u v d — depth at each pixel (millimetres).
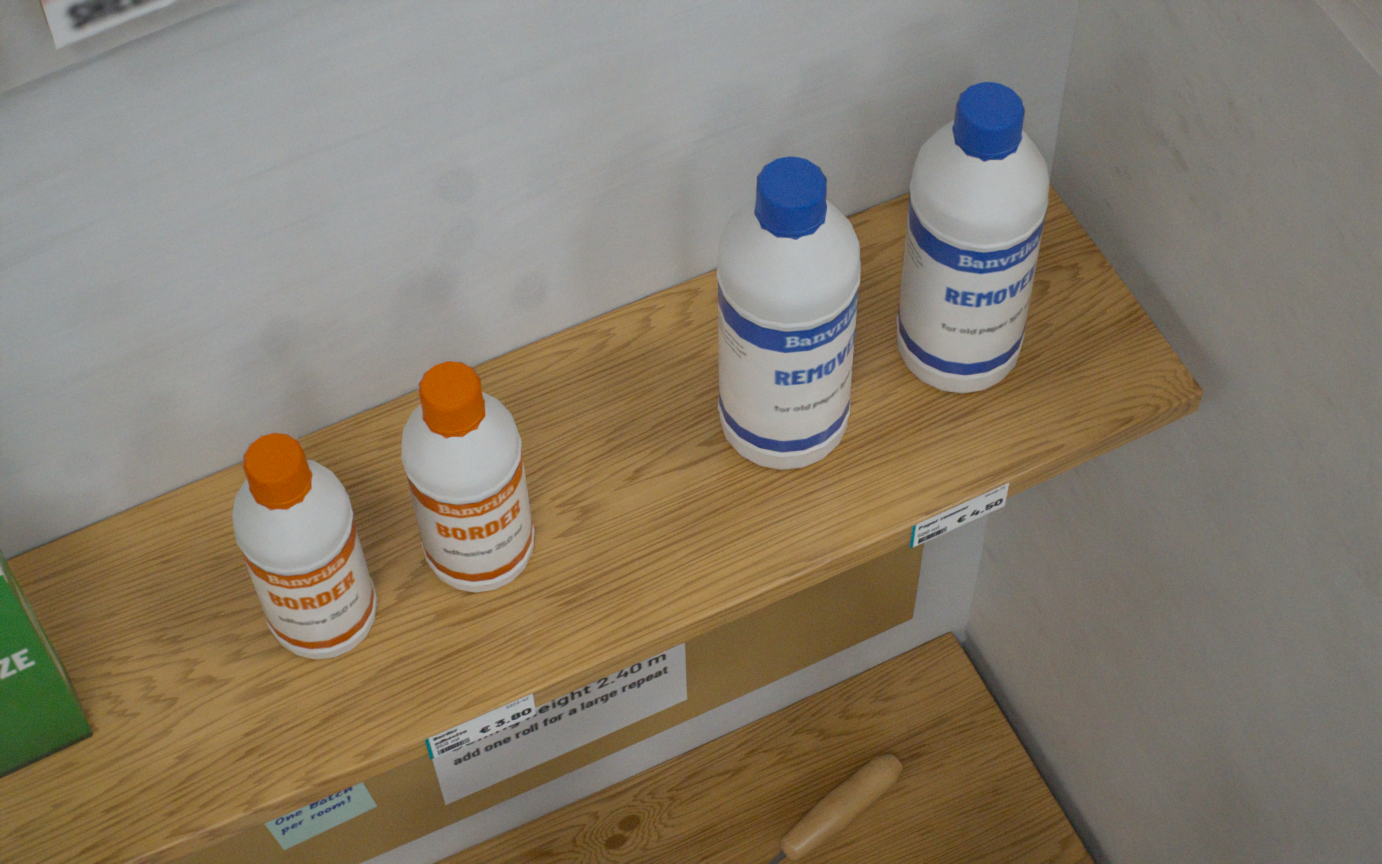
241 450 1186
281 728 1102
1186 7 1103
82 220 990
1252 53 1060
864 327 1231
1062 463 1188
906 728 1776
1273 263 1125
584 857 1720
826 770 1757
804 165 1035
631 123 1122
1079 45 1234
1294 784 1339
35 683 1037
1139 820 1623
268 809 1083
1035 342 1223
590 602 1139
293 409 1179
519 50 1040
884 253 1259
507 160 1100
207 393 1133
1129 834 1654
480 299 1180
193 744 1098
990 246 1092
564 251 1181
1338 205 1041
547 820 1738
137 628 1135
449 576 1134
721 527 1162
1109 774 1647
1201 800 1494
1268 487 1228
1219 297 1197
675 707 1665
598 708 1605
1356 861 1292
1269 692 1327
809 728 1778
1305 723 1294
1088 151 1279
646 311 1240
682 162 1167
